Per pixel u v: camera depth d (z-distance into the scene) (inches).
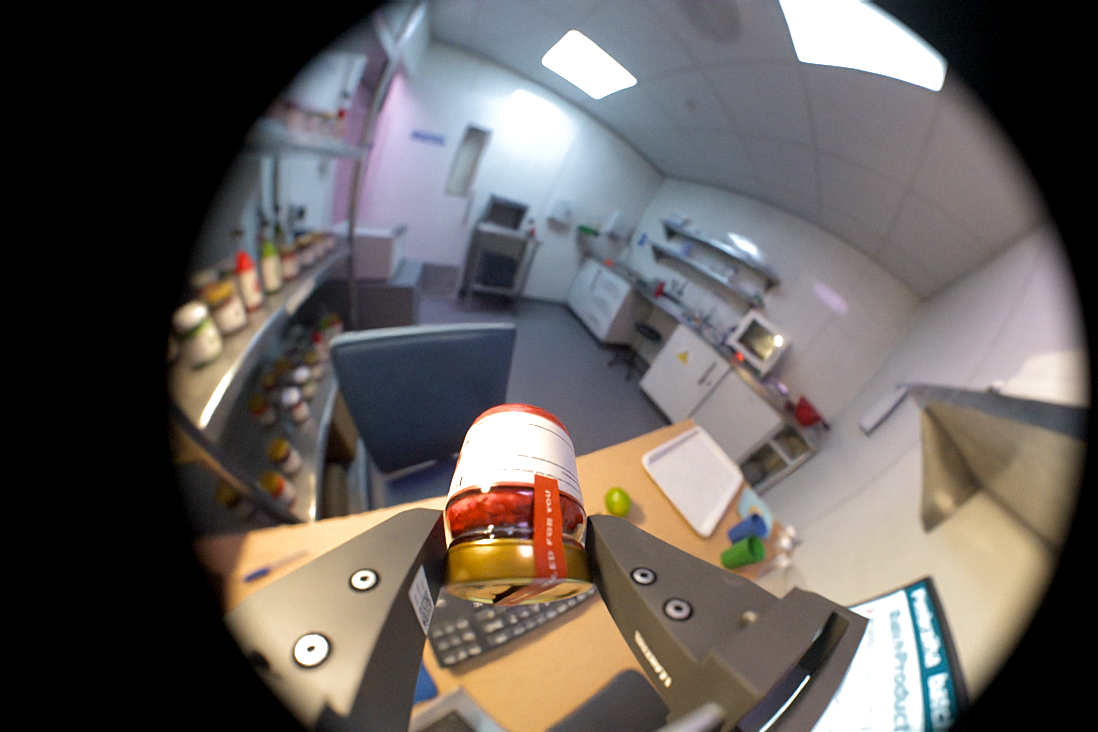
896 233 24.73
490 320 79.02
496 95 28.38
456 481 2.72
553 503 2.78
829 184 30.37
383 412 12.68
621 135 61.38
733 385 63.65
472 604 7.59
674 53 14.10
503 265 72.21
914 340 29.79
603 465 21.27
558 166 63.26
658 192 94.06
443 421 18.68
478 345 17.32
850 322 51.40
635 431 73.61
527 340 81.66
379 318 25.22
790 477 51.44
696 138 45.26
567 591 2.75
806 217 52.22
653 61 17.77
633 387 94.31
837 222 41.58
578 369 84.19
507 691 4.89
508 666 6.12
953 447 6.45
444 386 16.94
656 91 28.63
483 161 44.06
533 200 70.14
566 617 9.95
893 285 37.94
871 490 18.43
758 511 25.53
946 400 5.70
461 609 7.11
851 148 16.01
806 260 57.63
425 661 4.04
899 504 12.23
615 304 93.71
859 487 21.43
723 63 13.12
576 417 65.08
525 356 73.89
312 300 13.47
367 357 9.84
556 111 43.09
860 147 14.19
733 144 39.53
